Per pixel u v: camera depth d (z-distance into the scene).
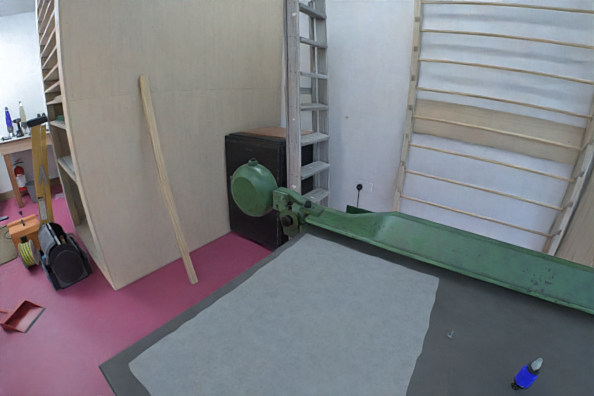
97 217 1.340
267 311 0.496
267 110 2.360
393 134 1.969
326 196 2.172
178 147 1.713
